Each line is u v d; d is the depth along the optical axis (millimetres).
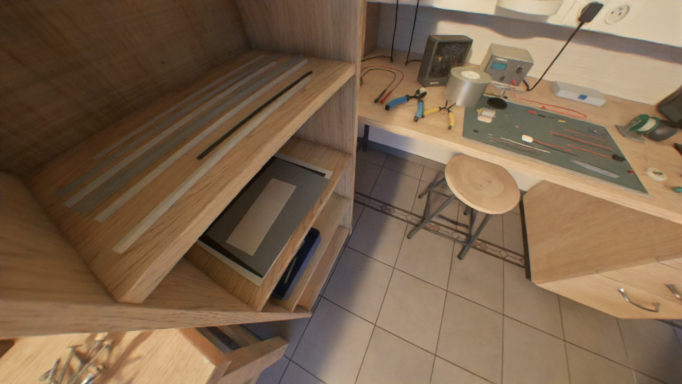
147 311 137
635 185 396
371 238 1106
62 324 91
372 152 1531
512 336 791
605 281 623
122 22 229
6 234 104
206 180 185
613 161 445
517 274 952
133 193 176
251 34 399
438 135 511
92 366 196
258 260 382
